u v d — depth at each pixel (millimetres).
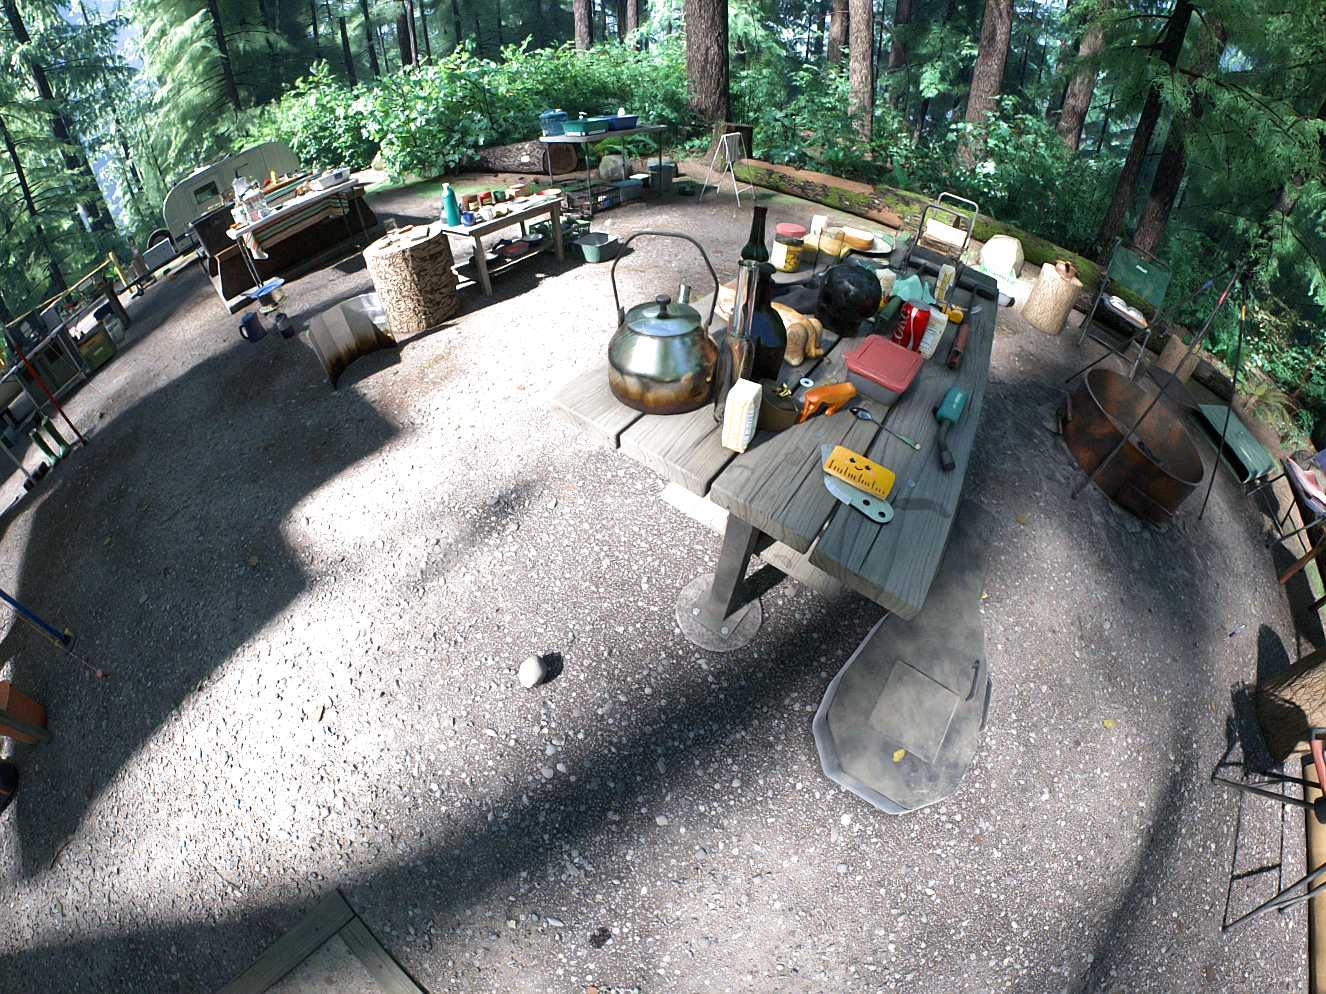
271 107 8484
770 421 670
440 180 6058
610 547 1438
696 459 649
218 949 514
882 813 876
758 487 612
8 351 6099
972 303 953
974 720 887
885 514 568
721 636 1215
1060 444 1725
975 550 1218
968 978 531
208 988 413
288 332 2573
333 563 1400
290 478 1679
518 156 5317
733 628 1228
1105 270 3164
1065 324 2684
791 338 768
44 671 911
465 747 1028
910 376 701
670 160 4857
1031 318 2573
